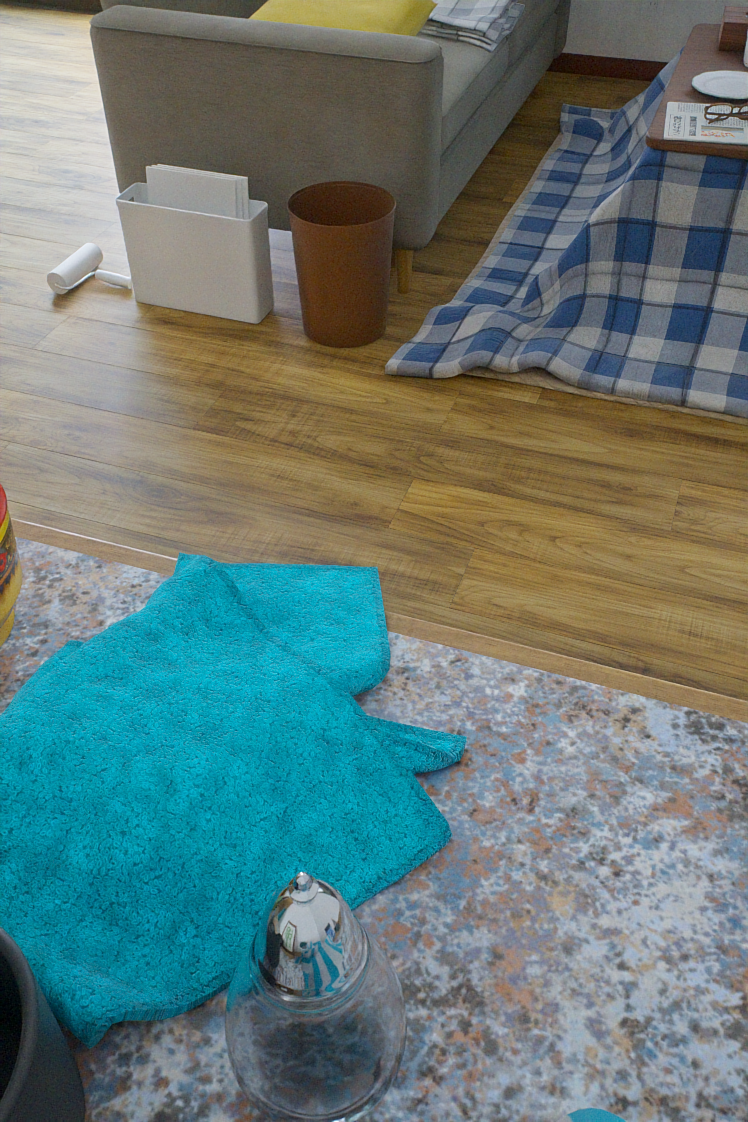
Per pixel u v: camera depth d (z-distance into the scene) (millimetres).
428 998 352
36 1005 281
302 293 2160
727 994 353
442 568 1686
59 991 330
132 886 360
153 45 2137
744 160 2016
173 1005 342
